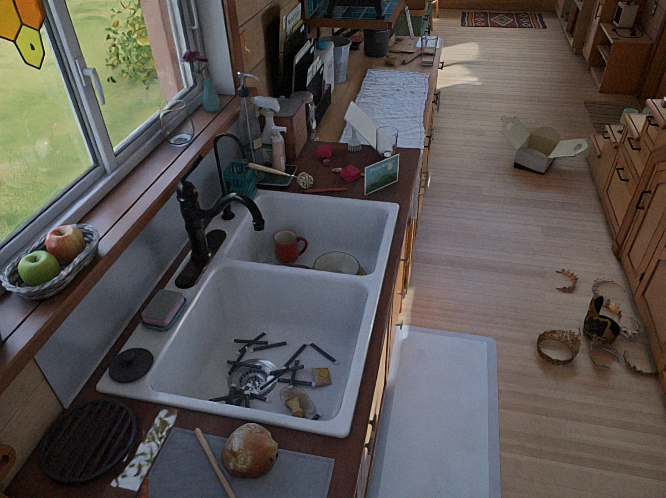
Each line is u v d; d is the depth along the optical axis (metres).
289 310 1.461
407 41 3.082
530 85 4.780
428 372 2.237
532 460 1.922
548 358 2.256
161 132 1.482
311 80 2.099
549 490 1.833
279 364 1.393
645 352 2.305
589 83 4.780
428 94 2.441
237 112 1.662
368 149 1.940
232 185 1.615
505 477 1.874
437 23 6.442
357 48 2.969
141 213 1.203
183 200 1.292
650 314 2.367
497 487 1.842
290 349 1.433
